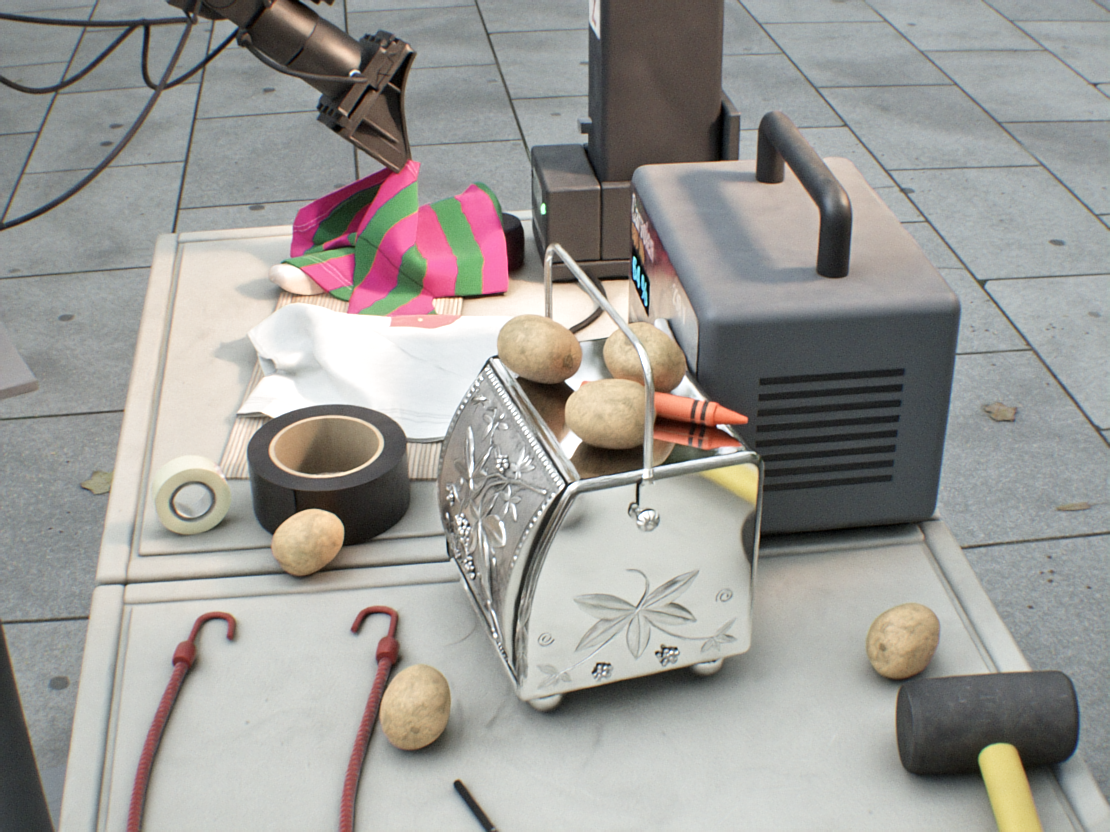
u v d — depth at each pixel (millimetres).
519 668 962
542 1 4997
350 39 1438
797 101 4178
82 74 1366
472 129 3996
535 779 952
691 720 997
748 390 1087
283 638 1069
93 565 2402
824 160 1289
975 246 3389
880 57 4519
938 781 943
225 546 1163
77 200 3643
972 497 2551
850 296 1075
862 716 997
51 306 3168
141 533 1178
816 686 1023
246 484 1233
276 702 1012
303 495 1140
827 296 1075
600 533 932
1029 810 874
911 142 3925
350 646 1062
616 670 986
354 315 1425
